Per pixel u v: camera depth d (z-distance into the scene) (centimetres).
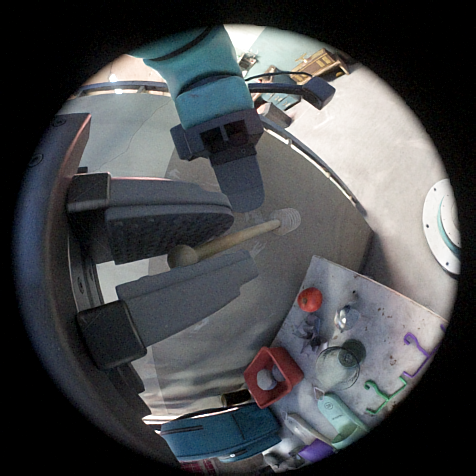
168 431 15.5
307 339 28.5
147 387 35.1
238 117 6.5
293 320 36.5
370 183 65.9
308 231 38.4
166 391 39.6
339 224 44.5
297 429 16.4
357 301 21.5
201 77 5.4
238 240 7.2
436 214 20.9
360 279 22.0
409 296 36.7
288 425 19.3
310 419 16.9
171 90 6.6
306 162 31.6
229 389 55.7
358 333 19.0
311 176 33.4
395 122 29.5
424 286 28.4
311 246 40.8
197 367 39.6
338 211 42.3
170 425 17.9
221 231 6.7
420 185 29.4
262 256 34.6
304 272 43.1
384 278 55.1
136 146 17.6
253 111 6.2
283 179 30.6
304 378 26.0
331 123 90.2
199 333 34.8
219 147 9.8
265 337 46.7
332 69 53.7
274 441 15.7
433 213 22.8
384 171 53.4
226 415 24.9
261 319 42.1
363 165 69.0
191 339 34.5
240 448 13.6
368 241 64.0
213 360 41.0
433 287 22.4
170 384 38.6
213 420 22.1
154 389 36.8
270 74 5.9
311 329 27.3
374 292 18.4
